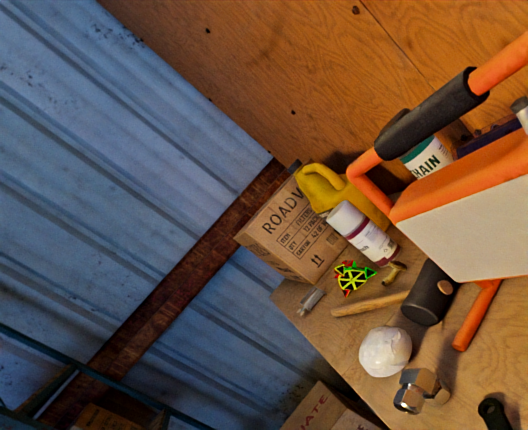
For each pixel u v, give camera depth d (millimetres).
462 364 419
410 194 343
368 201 886
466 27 505
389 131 291
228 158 1715
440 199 297
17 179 1477
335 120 964
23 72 1425
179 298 1568
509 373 363
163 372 1796
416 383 375
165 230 1684
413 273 659
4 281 1523
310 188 917
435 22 529
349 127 950
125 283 1675
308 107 995
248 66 1006
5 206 1479
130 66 1530
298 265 1044
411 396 370
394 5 547
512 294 435
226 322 1883
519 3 437
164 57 1359
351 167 354
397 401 373
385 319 623
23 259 1531
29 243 1527
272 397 2006
